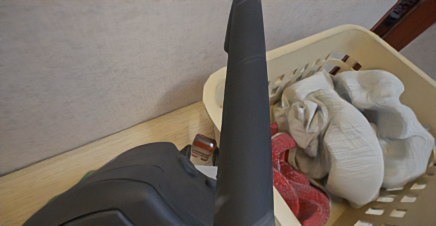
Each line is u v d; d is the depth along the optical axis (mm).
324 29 457
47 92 219
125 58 237
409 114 312
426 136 323
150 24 217
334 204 349
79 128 295
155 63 268
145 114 356
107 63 229
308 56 364
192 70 323
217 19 262
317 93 345
